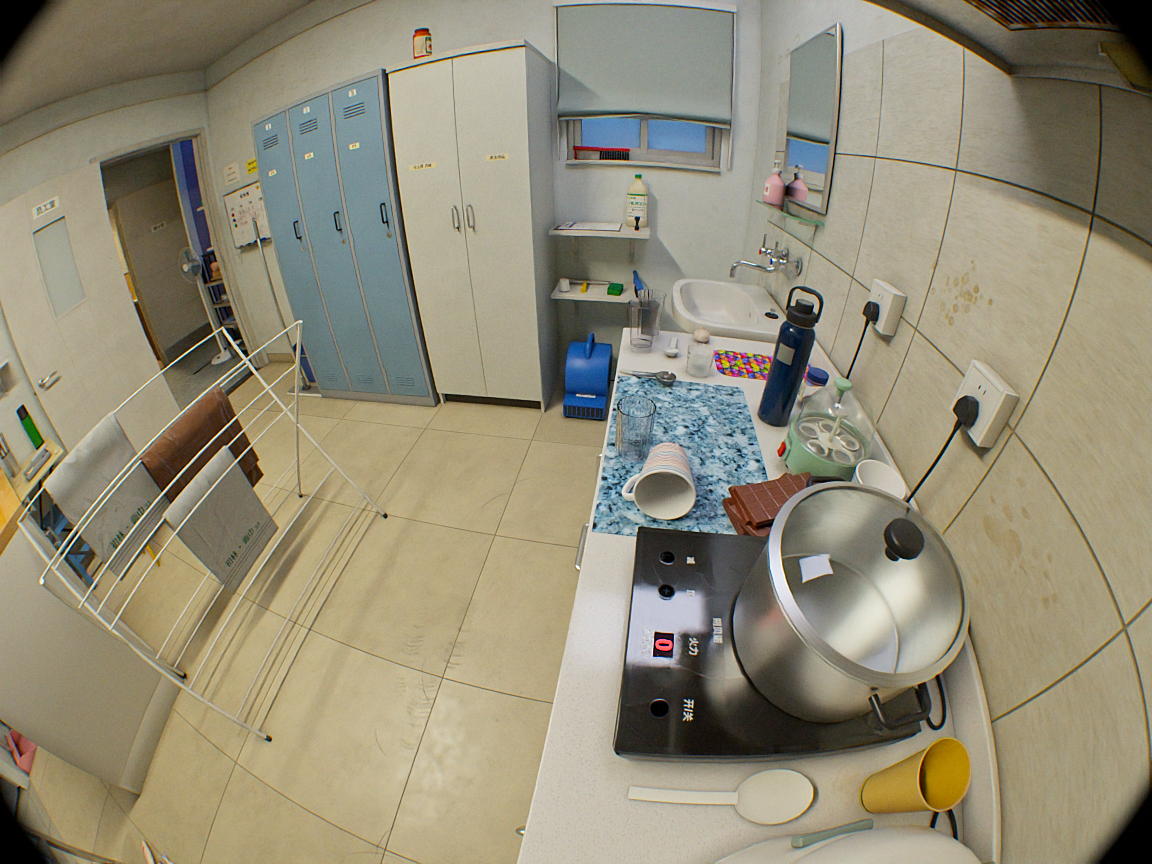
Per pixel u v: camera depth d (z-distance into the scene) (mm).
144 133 1091
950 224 411
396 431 2080
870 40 455
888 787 212
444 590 1344
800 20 743
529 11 1234
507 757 896
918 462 531
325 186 1505
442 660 1133
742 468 685
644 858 244
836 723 292
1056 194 179
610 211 1852
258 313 2580
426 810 743
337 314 1958
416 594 1324
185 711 777
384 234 1643
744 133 1476
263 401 2377
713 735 307
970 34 150
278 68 1384
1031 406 282
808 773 292
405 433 2065
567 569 1424
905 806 179
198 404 982
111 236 1142
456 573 1404
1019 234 266
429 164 1435
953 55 250
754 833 249
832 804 254
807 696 277
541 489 1745
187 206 2316
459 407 2248
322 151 1390
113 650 593
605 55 1333
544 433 2052
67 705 313
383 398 2282
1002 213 288
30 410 797
